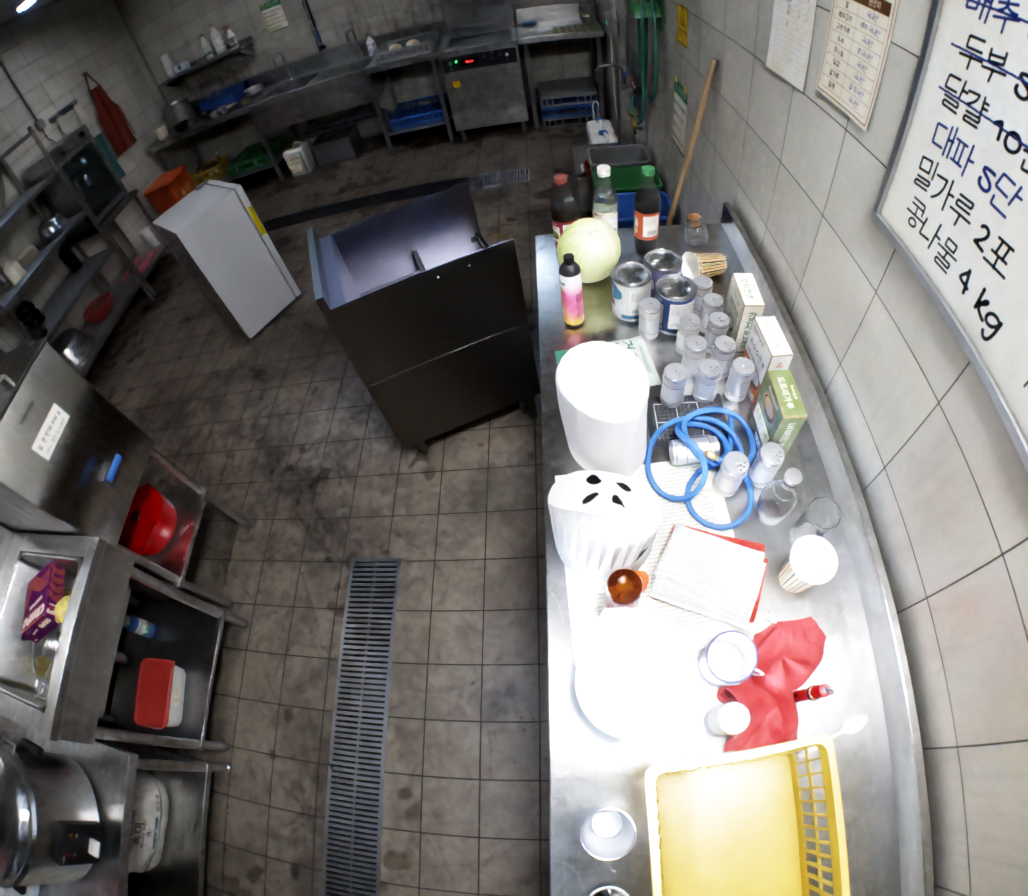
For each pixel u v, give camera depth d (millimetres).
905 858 495
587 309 1284
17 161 2229
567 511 793
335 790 1424
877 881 501
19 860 614
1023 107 304
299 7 3195
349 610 1798
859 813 578
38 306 2638
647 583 854
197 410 2557
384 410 1770
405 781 1428
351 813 1446
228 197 2245
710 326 1080
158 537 1577
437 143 3992
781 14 772
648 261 1191
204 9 3018
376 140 4310
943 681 554
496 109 3613
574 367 880
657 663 597
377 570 1876
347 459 2193
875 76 560
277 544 2002
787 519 894
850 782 612
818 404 944
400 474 2107
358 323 1435
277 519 2072
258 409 2468
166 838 1205
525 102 3561
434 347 1631
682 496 933
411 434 1932
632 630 642
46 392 1054
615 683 590
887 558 750
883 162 619
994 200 399
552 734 755
